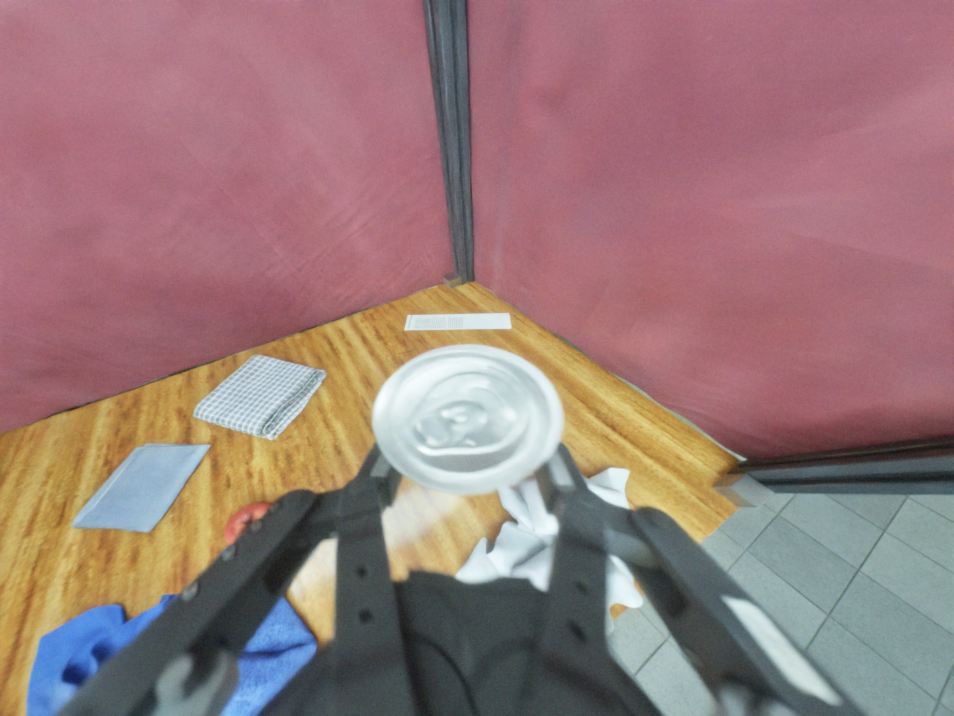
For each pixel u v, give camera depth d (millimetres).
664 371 442
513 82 357
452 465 83
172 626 56
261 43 317
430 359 90
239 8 293
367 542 69
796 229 234
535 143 385
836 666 673
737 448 413
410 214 576
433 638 55
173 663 50
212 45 303
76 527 396
